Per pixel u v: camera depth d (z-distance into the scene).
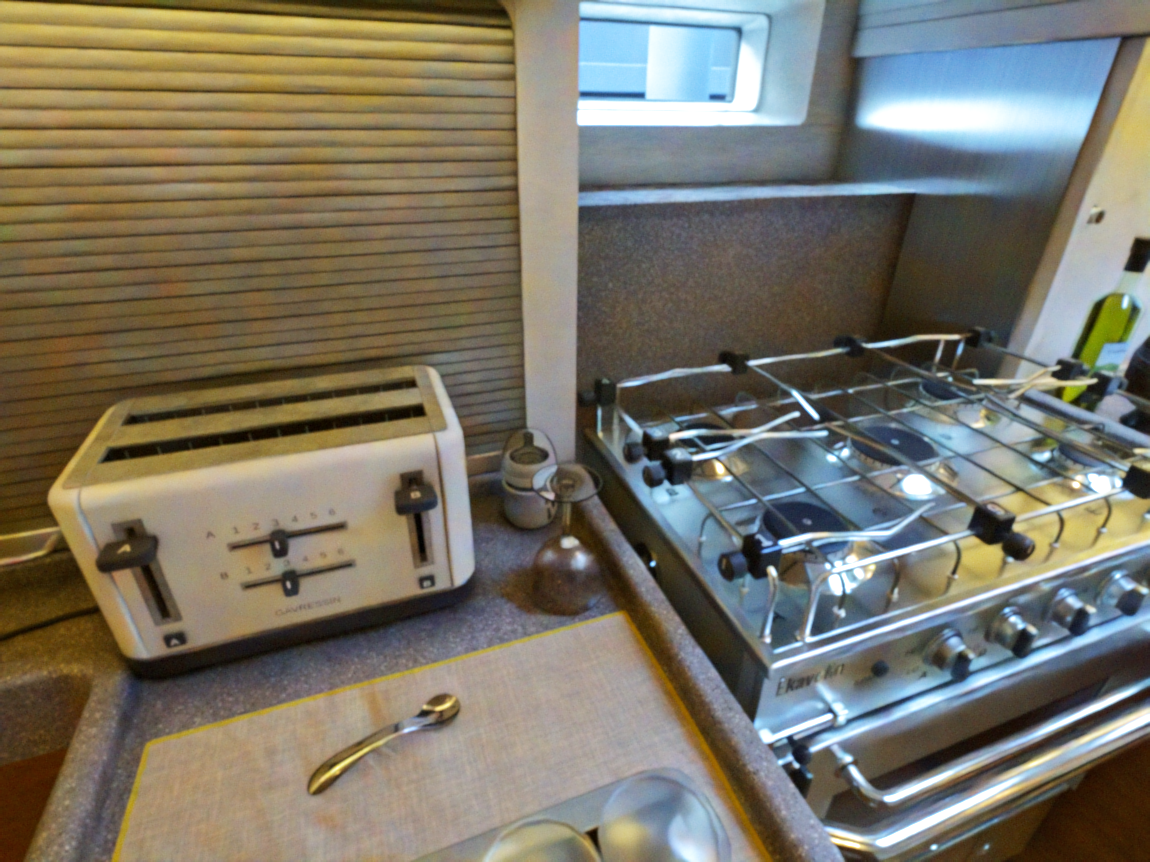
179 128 0.539
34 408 0.597
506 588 0.663
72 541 0.462
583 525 0.755
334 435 0.526
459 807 0.456
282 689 0.546
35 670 0.526
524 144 0.636
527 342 0.740
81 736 0.471
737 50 1.334
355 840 0.434
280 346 0.652
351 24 0.548
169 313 0.601
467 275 0.688
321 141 0.580
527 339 0.738
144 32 0.502
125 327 0.593
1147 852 1.011
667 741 0.505
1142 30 0.819
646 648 0.591
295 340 0.654
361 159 0.599
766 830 0.441
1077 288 1.068
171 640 0.518
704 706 0.509
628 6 1.151
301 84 0.555
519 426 0.802
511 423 0.795
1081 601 0.670
